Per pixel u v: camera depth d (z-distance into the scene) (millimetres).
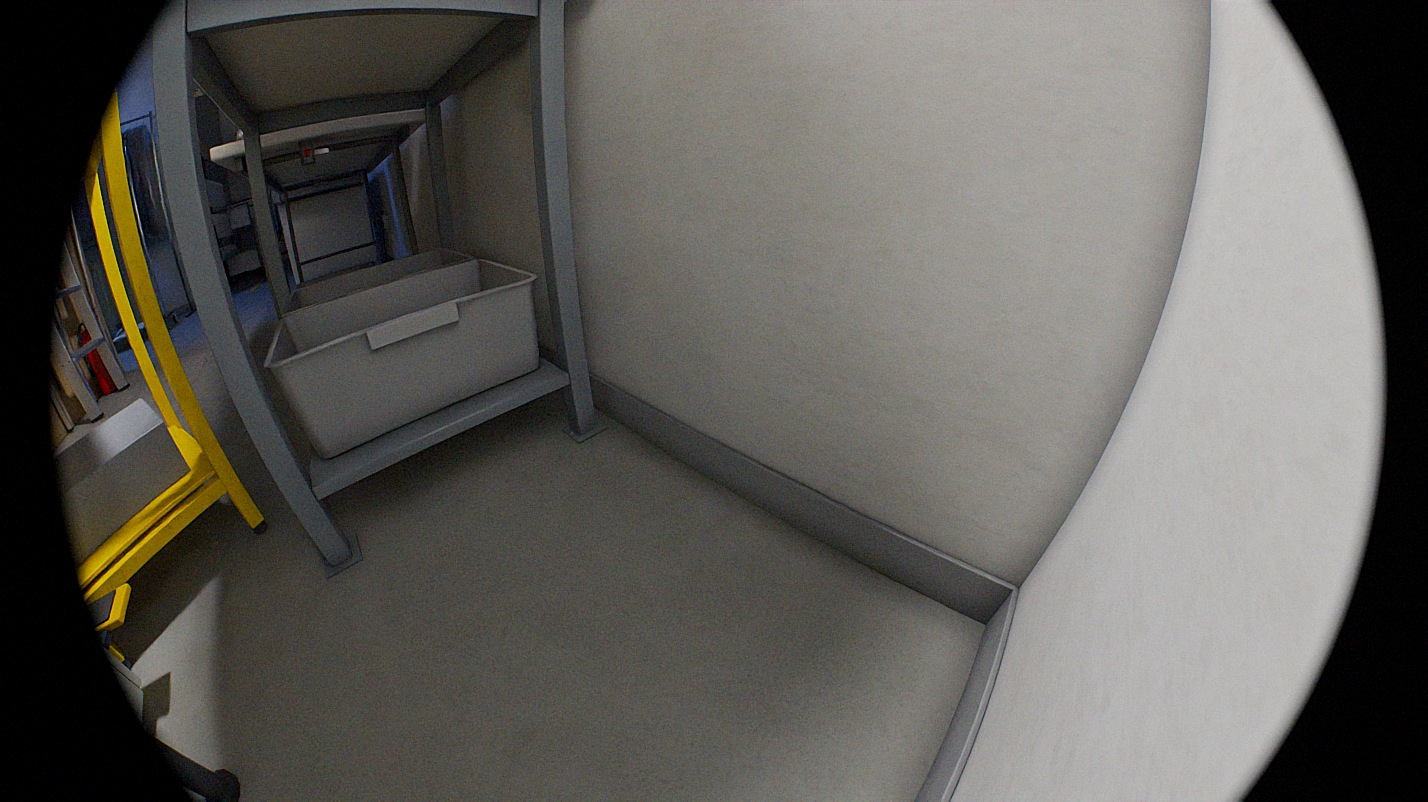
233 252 2690
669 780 290
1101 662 145
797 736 330
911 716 335
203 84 234
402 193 1050
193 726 168
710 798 276
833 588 494
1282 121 67
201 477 360
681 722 345
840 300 428
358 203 2031
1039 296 293
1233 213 122
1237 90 100
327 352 419
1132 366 252
